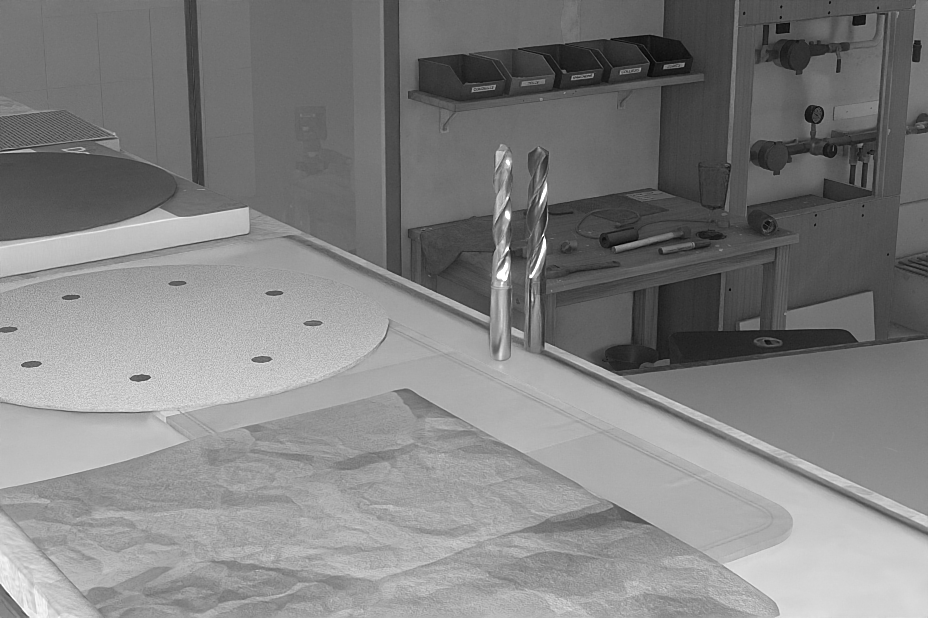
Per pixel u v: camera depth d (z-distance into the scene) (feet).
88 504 2.030
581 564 1.857
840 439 7.041
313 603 1.785
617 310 14.312
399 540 1.914
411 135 12.638
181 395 2.348
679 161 13.900
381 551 1.887
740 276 13.773
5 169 3.506
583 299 11.772
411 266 12.893
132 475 2.113
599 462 2.144
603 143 13.738
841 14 13.657
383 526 1.950
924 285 15.484
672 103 13.847
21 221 3.095
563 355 2.582
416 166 12.738
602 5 13.358
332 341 2.577
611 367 14.446
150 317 2.699
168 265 2.998
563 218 13.143
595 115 13.613
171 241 3.159
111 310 2.737
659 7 13.703
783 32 13.413
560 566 1.852
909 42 14.218
